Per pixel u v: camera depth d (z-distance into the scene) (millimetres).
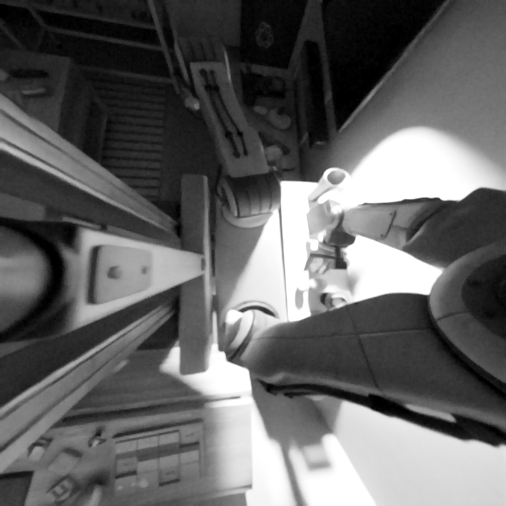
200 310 310
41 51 1329
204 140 1516
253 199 296
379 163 536
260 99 1072
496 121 300
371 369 96
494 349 57
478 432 62
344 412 701
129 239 83
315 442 746
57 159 103
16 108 84
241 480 524
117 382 639
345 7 581
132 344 172
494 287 65
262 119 1049
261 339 217
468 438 65
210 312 363
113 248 68
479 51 321
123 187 168
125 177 1361
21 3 1303
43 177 106
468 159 336
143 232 297
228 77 299
